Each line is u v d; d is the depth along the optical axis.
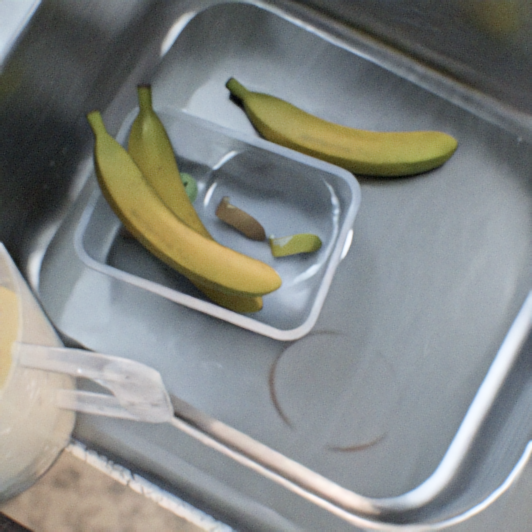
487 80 1.002
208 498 0.757
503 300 0.980
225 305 0.960
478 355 0.969
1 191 0.925
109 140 0.924
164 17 1.036
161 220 0.917
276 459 0.951
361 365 0.969
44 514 0.756
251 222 0.981
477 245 0.991
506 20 0.916
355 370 0.969
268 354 0.973
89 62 0.961
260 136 1.017
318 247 0.988
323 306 0.982
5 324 0.735
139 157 0.946
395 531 0.751
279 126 0.987
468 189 1.003
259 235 0.986
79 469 0.763
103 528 0.754
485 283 0.984
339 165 0.989
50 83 0.915
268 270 0.935
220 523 0.757
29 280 0.989
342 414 0.960
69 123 0.981
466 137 1.014
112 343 0.977
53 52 0.895
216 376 0.969
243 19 1.043
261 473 0.761
